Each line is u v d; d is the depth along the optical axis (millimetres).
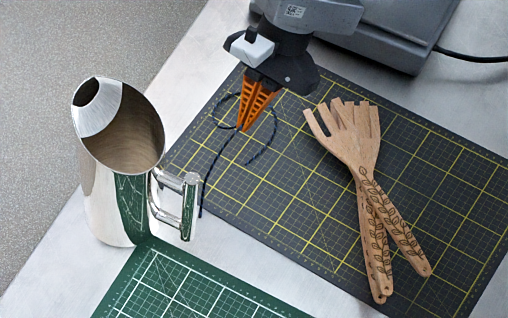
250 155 1183
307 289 1091
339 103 1172
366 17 1189
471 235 1104
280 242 1121
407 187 1142
